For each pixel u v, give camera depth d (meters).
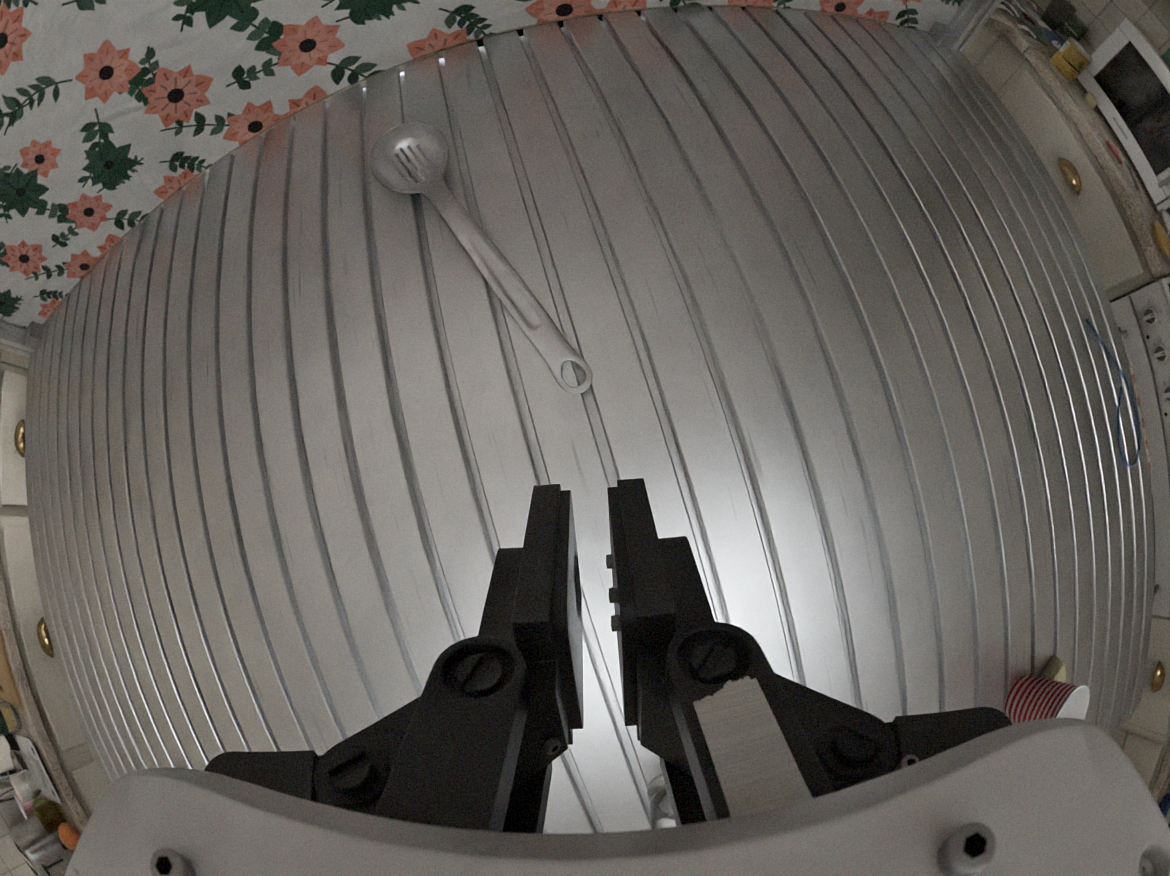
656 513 0.367
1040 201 0.403
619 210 0.396
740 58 0.420
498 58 0.424
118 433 0.387
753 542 0.363
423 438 0.377
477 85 0.419
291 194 0.410
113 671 0.352
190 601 0.364
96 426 0.389
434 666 0.053
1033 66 0.448
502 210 0.398
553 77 0.418
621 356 0.381
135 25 0.153
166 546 0.370
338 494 0.373
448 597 0.375
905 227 0.392
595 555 0.365
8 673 0.298
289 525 0.371
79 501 0.379
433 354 0.384
